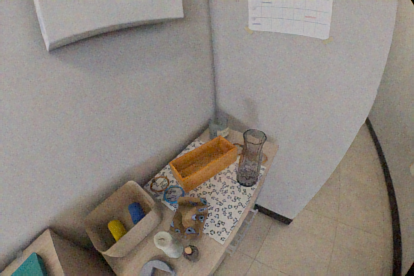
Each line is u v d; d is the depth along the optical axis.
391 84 1.147
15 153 0.185
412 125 0.701
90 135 0.340
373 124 1.609
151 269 0.294
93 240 0.293
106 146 0.389
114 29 0.275
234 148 0.553
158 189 0.528
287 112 0.598
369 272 0.454
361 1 0.202
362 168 1.231
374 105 1.646
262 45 0.507
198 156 0.597
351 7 0.236
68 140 0.292
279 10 0.389
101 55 0.298
